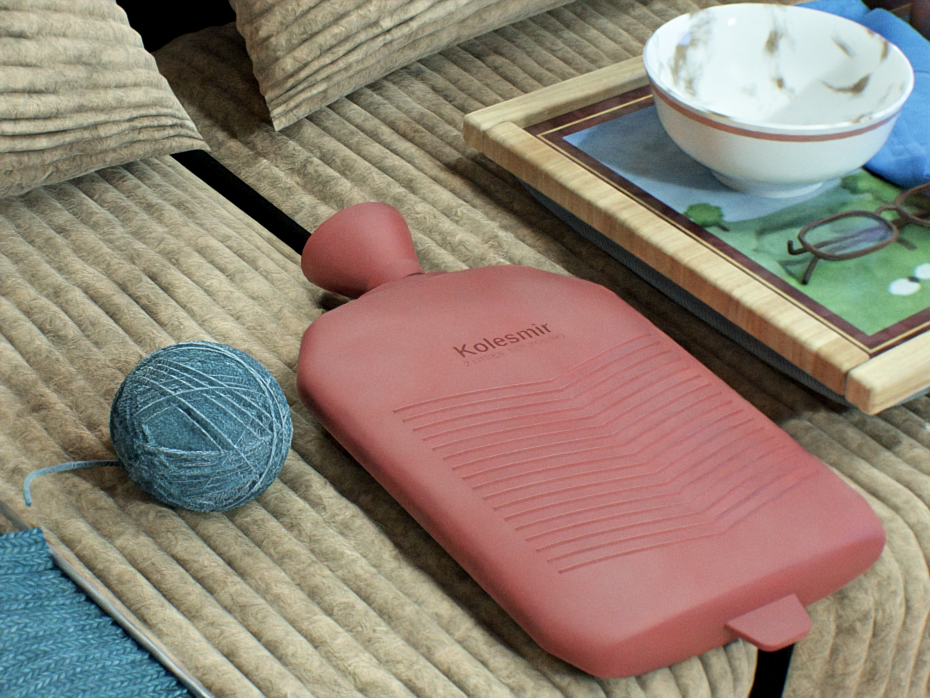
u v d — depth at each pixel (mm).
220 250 1113
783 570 874
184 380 926
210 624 884
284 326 1062
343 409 955
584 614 844
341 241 1067
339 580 908
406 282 1050
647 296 1095
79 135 1126
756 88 1164
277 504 949
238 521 943
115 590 908
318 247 1070
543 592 856
